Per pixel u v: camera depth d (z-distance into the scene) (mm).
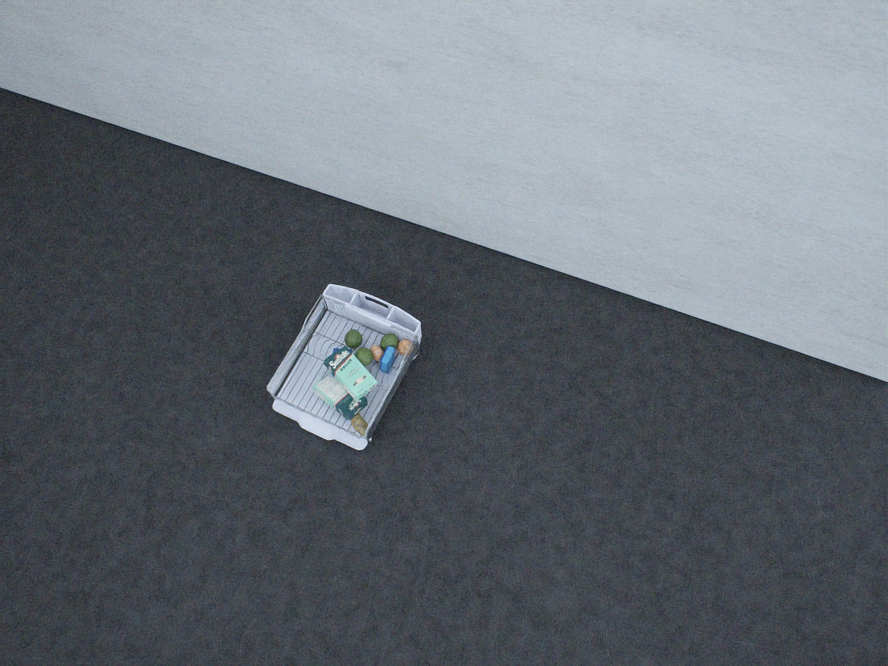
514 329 2701
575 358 2645
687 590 2293
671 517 2393
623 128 2024
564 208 2441
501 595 2301
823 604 2263
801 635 2226
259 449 2526
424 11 1938
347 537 2391
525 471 2471
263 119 2680
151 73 2702
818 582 2292
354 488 2460
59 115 3208
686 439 2505
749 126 1845
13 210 2991
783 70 1667
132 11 2421
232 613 2296
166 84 2727
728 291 2478
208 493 2464
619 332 2686
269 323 2736
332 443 2530
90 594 2329
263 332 2720
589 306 2735
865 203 1908
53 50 2826
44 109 3226
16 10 2682
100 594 2328
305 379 2560
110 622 2291
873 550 2329
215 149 3007
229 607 2304
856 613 2248
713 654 2210
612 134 2060
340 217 2934
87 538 2406
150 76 2722
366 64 2207
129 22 2481
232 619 2288
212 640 2262
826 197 1945
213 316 2754
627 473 2460
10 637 2276
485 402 2581
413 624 2270
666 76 1814
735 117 1838
